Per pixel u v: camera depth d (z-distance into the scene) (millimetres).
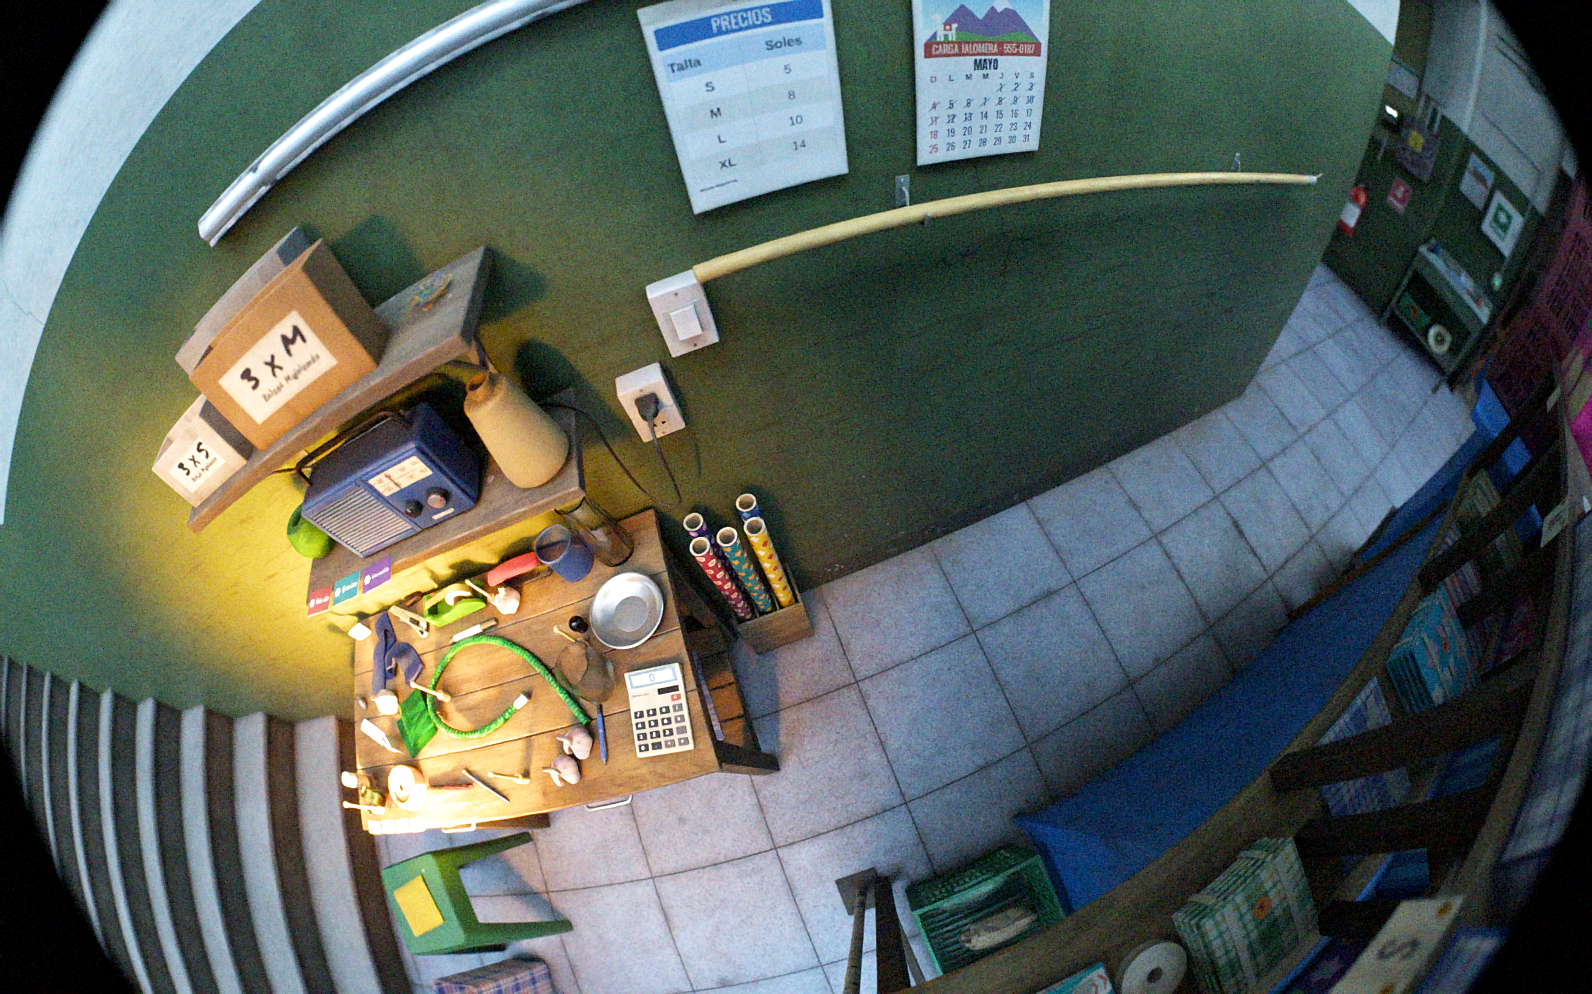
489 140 417
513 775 748
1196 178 673
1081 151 662
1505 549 317
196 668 802
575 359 701
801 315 787
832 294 773
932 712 1404
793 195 616
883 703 1441
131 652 576
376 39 259
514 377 680
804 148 557
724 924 1112
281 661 967
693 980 1006
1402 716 352
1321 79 521
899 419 1095
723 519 1170
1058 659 1425
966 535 1702
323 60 238
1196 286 1058
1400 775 296
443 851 921
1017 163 660
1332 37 406
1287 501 1538
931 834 1206
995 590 1582
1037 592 1555
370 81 272
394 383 404
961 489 1472
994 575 1610
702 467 1000
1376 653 426
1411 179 1235
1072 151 659
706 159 531
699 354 781
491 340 618
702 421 900
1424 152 971
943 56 490
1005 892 1063
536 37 348
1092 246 848
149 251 215
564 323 647
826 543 1442
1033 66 517
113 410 277
